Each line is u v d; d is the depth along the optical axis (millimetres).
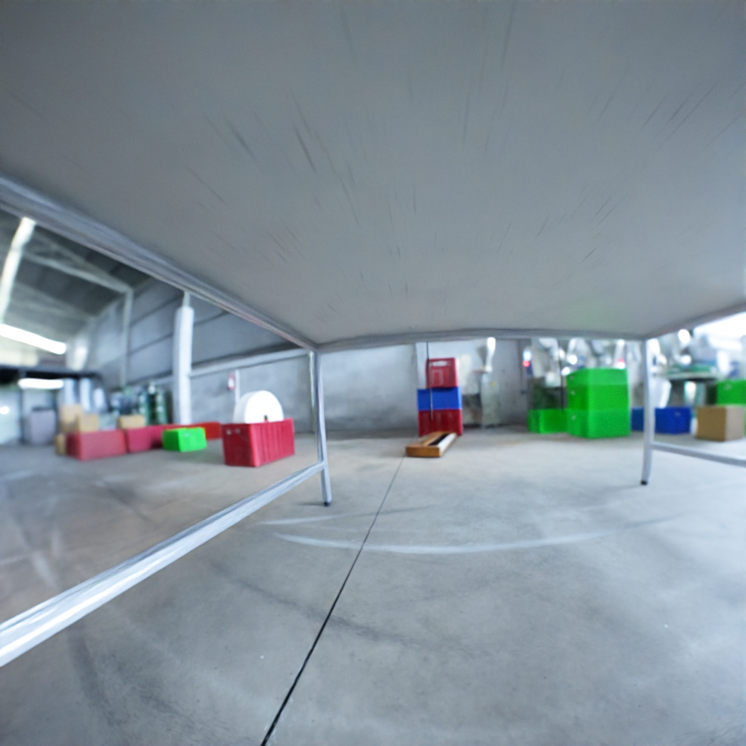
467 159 173
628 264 307
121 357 5827
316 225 272
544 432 2533
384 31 57
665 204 156
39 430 2806
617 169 139
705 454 457
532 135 131
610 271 345
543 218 249
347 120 128
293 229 272
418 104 115
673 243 214
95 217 129
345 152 163
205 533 336
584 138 119
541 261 359
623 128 94
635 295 415
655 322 552
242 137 122
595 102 82
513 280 443
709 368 1394
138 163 102
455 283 473
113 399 4446
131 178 112
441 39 62
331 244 321
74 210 104
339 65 79
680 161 96
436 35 59
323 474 917
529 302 549
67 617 96
